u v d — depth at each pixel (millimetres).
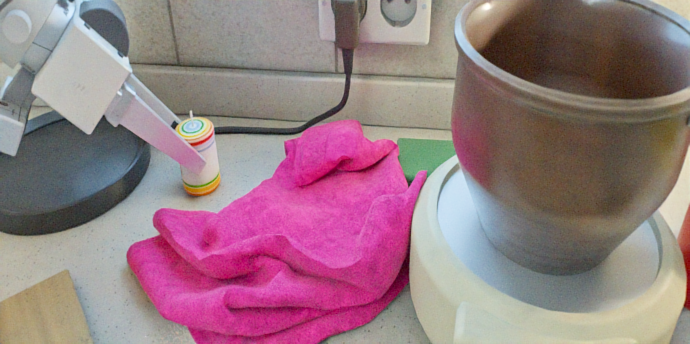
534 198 329
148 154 617
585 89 434
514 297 369
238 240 489
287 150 584
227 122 681
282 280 429
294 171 561
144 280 466
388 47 628
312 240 502
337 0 541
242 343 427
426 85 632
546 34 426
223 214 502
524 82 304
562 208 324
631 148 302
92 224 549
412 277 436
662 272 374
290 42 642
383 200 446
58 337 428
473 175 362
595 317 348
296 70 657
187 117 692
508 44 426
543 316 349
